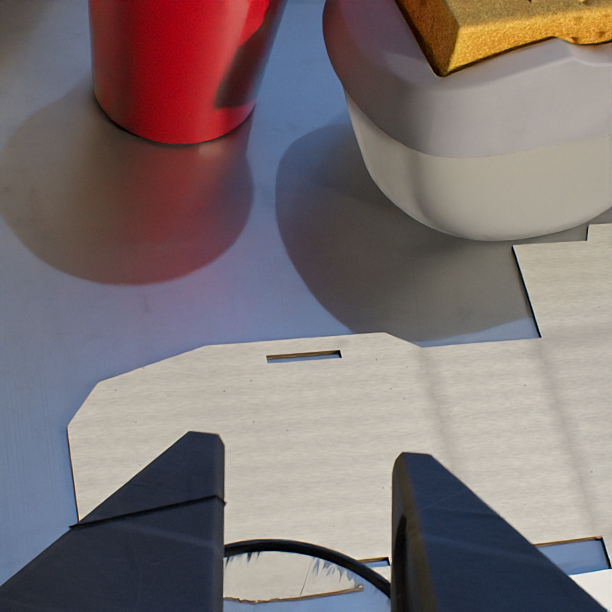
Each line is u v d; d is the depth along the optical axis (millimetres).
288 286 559
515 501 520
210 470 163
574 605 146
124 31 540
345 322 554
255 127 600
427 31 511
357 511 510
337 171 593
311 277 563
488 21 493
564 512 520
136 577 141
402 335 554
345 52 529
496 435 534
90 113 593
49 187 570
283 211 579
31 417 515
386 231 580
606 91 521
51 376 525
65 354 530
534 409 542
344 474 517
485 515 161
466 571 149
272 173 588
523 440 534
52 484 502
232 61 551
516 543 156
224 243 566
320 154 597
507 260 580
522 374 550
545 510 519
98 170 578
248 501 506
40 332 534
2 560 484
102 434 513
